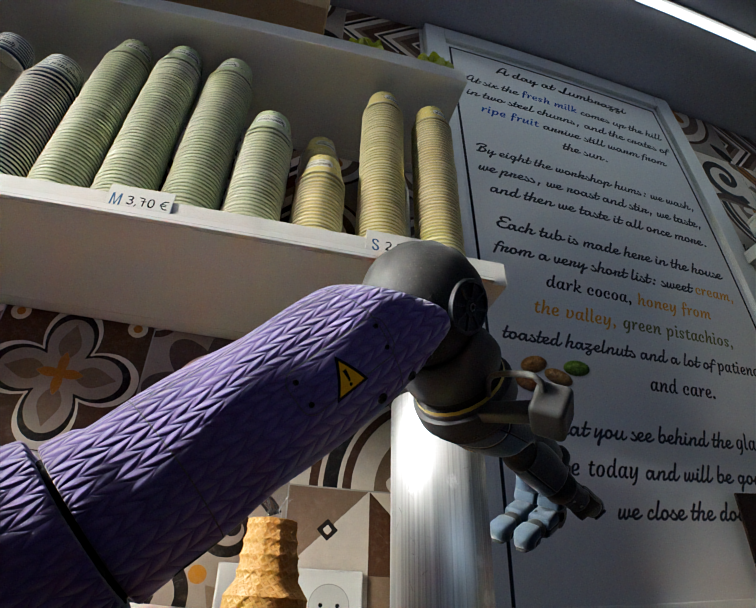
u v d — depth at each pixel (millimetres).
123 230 551
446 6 1391
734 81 1535
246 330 727
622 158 1331
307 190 667
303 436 201
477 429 291
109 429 174
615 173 1277
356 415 225
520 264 988
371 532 653
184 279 627
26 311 685
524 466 316
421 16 1418
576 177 1212
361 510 666
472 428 291
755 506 793
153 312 692
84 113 632
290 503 647
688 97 1597
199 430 179
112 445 169
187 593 557
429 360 250
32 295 661
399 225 677
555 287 980
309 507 650
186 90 730
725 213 1306
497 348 281
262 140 689
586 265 1042
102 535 151
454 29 1448
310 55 841
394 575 529
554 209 1116
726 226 1270
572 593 663
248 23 807
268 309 680
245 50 832
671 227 1215
